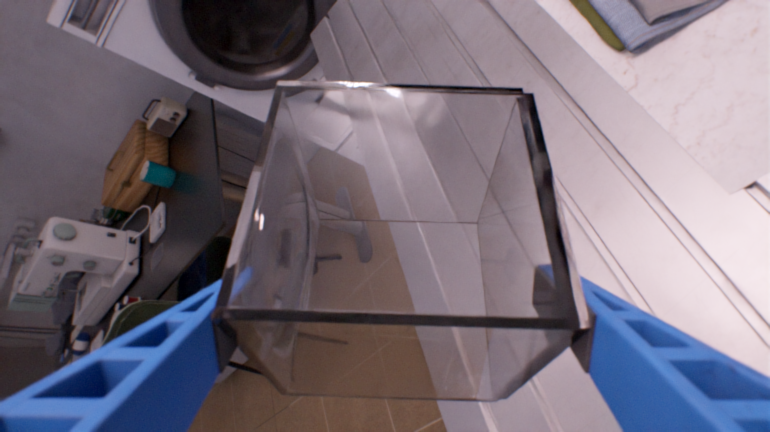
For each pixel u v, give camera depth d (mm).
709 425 56
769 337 314
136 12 1048
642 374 72
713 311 330
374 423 1541
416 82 639
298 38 1236
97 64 1715
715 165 355
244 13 1438
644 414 71
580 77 460
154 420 70
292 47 1252
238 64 1219
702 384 72
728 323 322
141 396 66
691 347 74
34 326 2892
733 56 367
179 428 78
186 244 1318
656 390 68
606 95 435
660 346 81
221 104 2026
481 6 590
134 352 75
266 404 1991
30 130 1839
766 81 346
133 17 1054
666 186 376
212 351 92
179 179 1517
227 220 2666
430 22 654
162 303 1292
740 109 353
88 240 1465
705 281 339
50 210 2195
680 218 362
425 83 625
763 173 332
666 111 392
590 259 403
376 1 773
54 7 983
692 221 356
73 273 2048
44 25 1553
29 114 1785
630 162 402
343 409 1660
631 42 411
